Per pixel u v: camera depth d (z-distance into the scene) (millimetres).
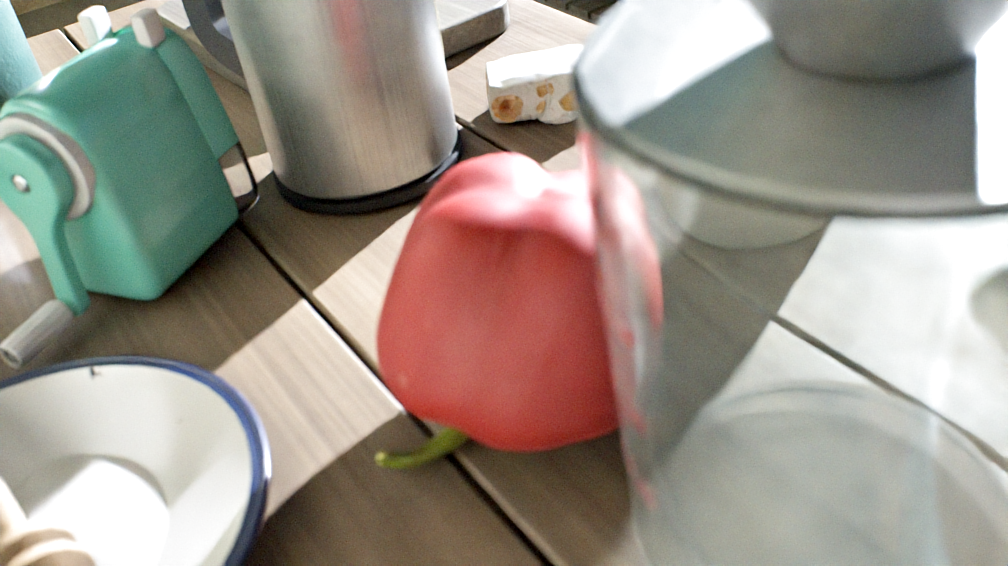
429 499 272
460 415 251
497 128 448
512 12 563
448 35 513
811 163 142
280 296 362
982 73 157
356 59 362
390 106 378
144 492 285
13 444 305
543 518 261
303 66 362
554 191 264
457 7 531
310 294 361
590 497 265
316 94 368
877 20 145
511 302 241
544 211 247
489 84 436
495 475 276
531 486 271
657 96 166
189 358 339
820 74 164
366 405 307
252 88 387
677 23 190
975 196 130
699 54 177
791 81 163
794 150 145
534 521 261
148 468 293
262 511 257
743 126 153
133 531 273
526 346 241
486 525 262
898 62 154
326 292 360
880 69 156
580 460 276
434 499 272
